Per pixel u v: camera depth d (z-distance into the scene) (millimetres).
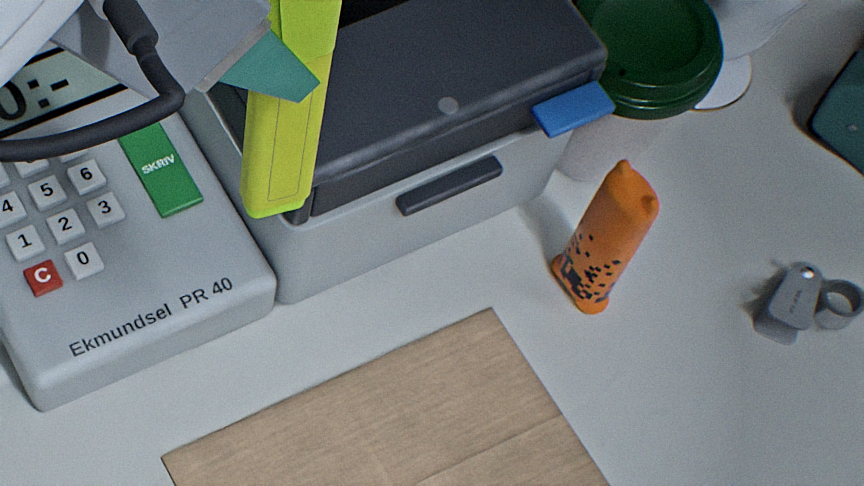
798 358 768
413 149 675
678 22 738
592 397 759
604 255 729
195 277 734
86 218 749
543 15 693
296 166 474
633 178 695
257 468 737
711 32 729
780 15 750
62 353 715
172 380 763
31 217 749
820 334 774
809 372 764
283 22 408
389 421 748
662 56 731
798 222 805
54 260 738
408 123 666
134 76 355
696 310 781
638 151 781
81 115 777
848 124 796
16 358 723
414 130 665
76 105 779
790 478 738
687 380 763
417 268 793
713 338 773
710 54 723
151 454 745
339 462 738
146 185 753
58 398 731
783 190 814
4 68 264
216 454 740
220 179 764
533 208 809
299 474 735
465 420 748
